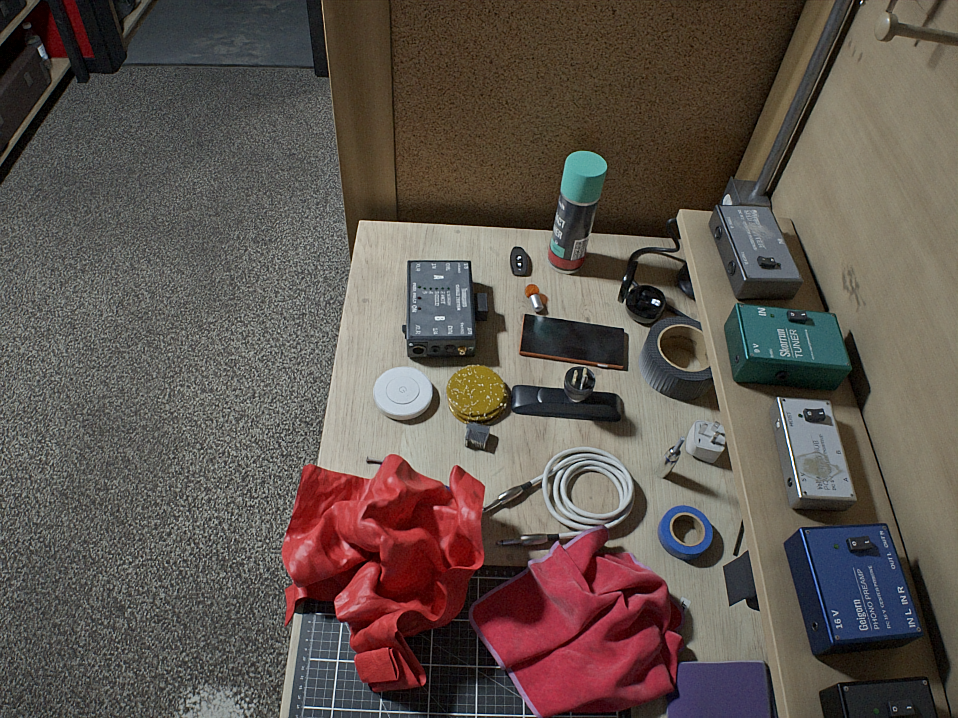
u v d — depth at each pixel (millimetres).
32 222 2284
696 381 915
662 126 1019
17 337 1992
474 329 947
